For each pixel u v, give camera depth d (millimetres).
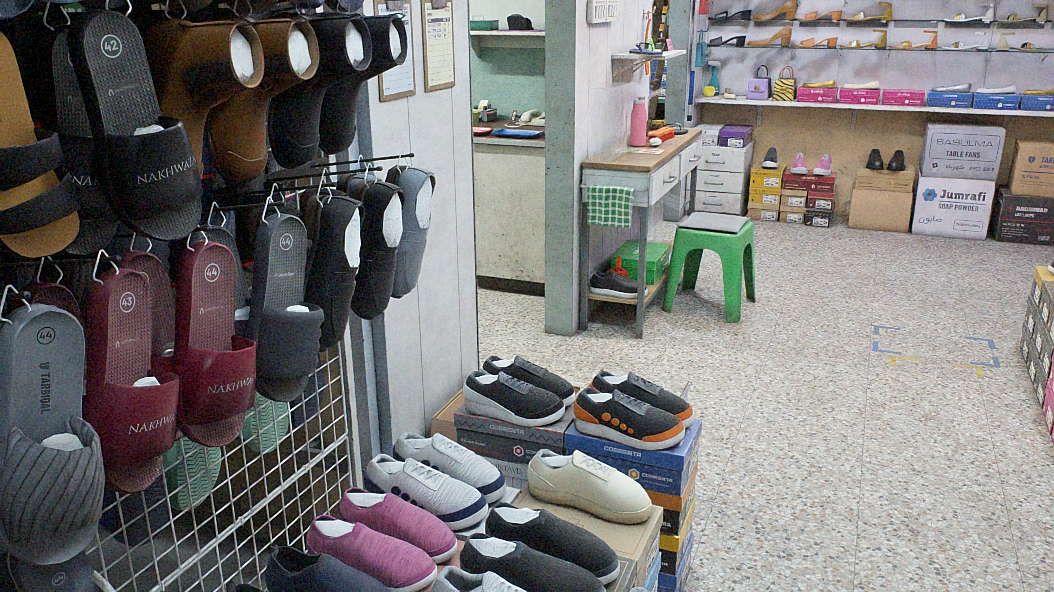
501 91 4576
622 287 3726
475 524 1683
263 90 1260
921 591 2150
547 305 3740
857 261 4757
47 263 1054
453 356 2650
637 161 3543
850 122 5536
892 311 4017
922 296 4210
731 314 3880
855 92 5245
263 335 1276
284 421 1828
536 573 1417
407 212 1656
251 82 1142
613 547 1611
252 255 1568
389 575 1475
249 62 1135
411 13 2160
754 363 3467
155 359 1187
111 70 981
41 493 896
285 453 2215
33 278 1117
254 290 1286
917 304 4104
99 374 1030
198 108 1157
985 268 4625
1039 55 5016
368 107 1915
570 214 3562
